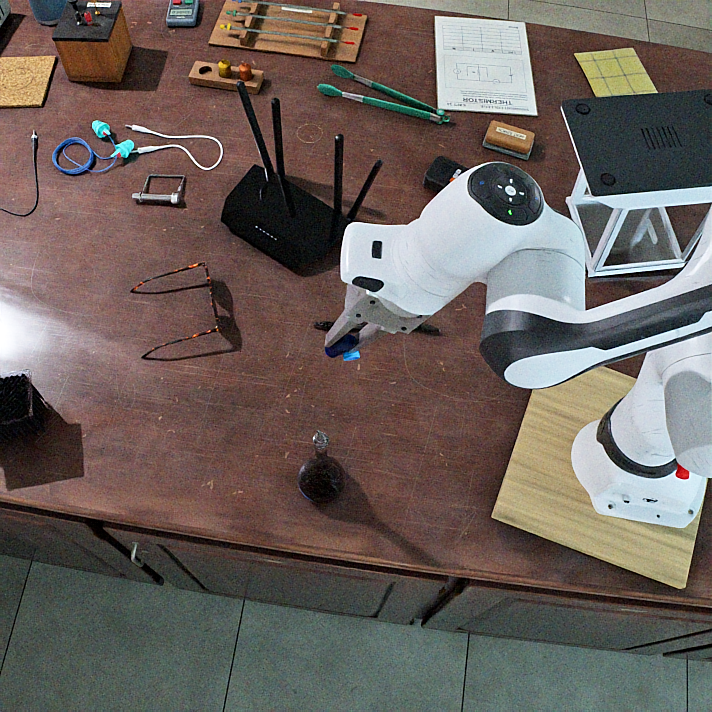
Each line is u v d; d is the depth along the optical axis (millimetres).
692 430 805
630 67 1587
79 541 1419
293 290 1313
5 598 1908
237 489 1153
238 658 1862
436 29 1620
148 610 1908
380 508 1145
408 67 1567
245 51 1579
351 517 1137
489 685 1844
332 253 1349
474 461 1181
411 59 1578
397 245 739
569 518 1124
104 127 1447
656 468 1017
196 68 1524
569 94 1545
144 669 1842
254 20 1605
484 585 1214
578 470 1148
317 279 1324
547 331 647
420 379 1242
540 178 1439
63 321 1277
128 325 1276
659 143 1129
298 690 1831
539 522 1121
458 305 1307
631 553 1101
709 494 1162
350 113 1502
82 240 1352
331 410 1215
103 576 1944
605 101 1171
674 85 1571
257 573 1403
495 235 644
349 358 978
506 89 1541
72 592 1922
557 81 1562
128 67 1554
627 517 1120
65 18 1451
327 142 1466
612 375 1233
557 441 1180
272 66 1559
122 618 1897
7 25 1615
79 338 1263
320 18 1620
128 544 1348
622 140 1134
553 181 1437
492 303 698
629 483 1061
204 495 1147
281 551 1233
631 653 1794
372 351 1263
